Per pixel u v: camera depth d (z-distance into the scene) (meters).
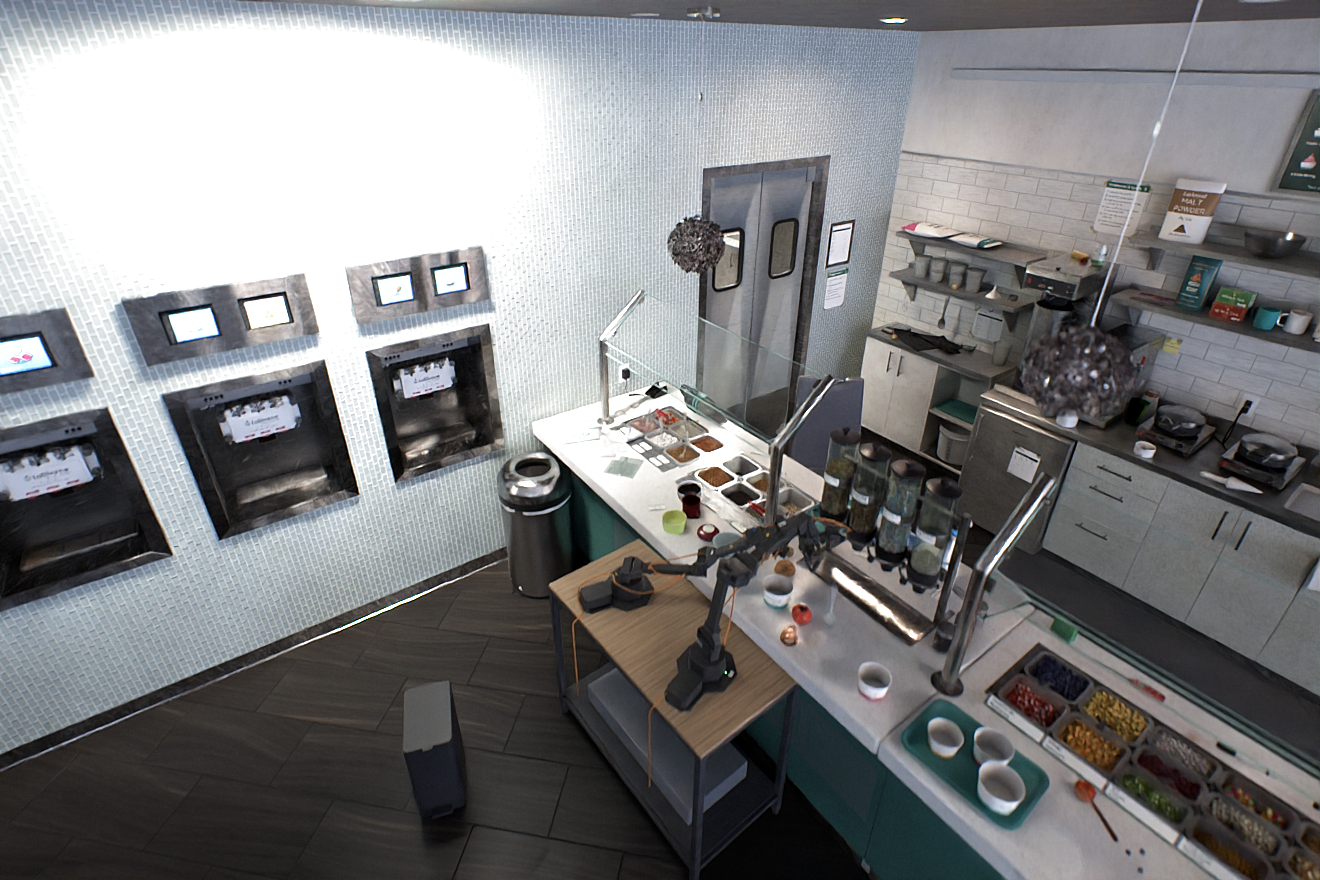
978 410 3.990
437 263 3.007
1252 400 3.424
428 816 2.615
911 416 4.821
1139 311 3.737
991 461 4.009
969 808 1.797
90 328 2.386
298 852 2.497
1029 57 3.855
